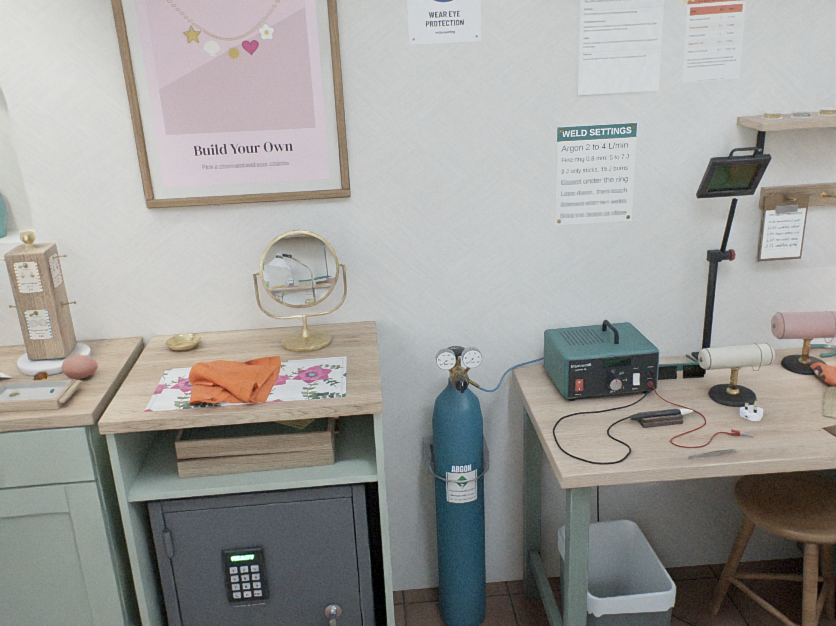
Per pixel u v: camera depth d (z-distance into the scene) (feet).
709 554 8.450
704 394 6.745
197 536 6.176
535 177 6.916
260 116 6.517
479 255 7.119
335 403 5.712
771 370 7.129
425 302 7.232
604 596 7.531
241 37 6.301
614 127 6.812
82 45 6.276
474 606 7.650
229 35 6.290
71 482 5.954
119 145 6.553
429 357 7.422
